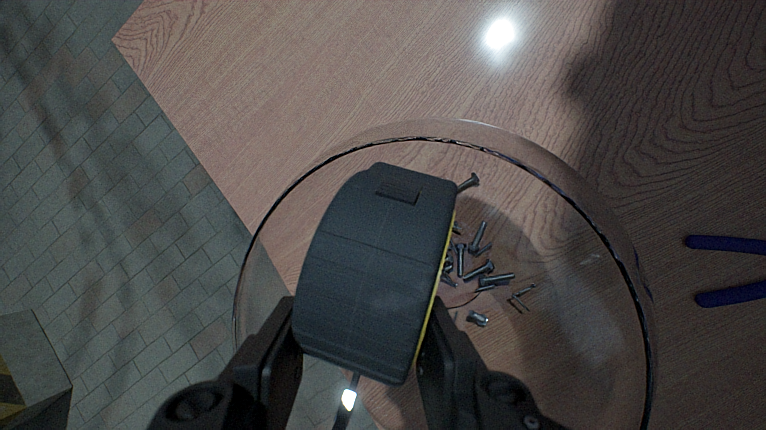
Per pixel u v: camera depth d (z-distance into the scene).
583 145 0.360
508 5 0.379
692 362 0.338
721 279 0.331
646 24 0.346
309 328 0.082
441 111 0.398
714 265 0.333
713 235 0.333
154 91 0.506
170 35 0.498
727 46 0.330
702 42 0.335
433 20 0.400
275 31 0.455
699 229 0.335
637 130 0.347
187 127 0.493
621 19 0.351
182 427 0.056
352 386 0.118
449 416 0.076
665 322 0.343
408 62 0.408
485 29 0.385
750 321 0.326
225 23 0.474
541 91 0.370
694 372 0.337
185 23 0.491
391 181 0.095
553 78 0.367
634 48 0.348
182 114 0.494
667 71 0.341
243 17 0.467
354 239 0.080
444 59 0.397
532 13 0.372
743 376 0.328
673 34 0.340
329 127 0.436
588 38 0.359
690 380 0.338
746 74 0.326
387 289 0.077
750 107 0.326
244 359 0.070
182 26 0.492
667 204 0.341
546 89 0.369
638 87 0.347
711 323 0.334
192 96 0.490
